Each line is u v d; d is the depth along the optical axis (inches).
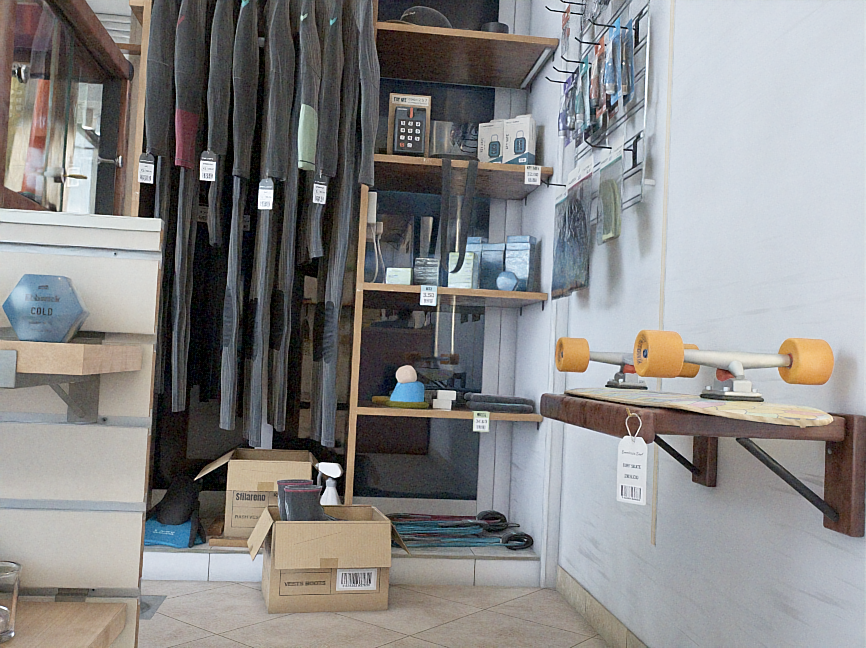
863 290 46.38
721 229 64.17
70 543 36.61
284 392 107.21
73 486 36.71
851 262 47.61
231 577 100.08
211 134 96.92
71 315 32.89
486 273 113.15
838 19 50.15
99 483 36.83
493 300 112.09
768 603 54.54
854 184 47.71
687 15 72.91
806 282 52.09
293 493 90.68
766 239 57.29
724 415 41.09
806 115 53.10
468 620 89.12
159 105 99.31
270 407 113.68
